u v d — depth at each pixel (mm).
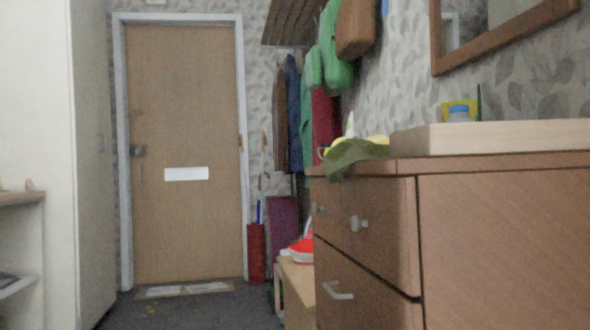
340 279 1127
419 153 737
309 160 2905
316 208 1271
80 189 2571
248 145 4071
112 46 3953
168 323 2996
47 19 2512
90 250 2717
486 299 706
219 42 4161
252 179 4070
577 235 725
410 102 1629
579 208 726
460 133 708
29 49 2499
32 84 2497
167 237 4076
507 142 718
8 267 2433
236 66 4152
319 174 1265
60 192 2502
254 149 4077
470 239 705
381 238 812
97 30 3070
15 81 2487
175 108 4105
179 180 4097
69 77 2521
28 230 2447
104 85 3174
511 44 1065
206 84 4140
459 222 703
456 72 1310
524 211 716
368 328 915
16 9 2495
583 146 734
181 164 4101
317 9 2881
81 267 2548
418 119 1568
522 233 715
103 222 3011
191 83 4125
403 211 706
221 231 4131
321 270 1356
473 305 703
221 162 4143
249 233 3912
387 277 791
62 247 2499
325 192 1257
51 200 2497
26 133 2489
